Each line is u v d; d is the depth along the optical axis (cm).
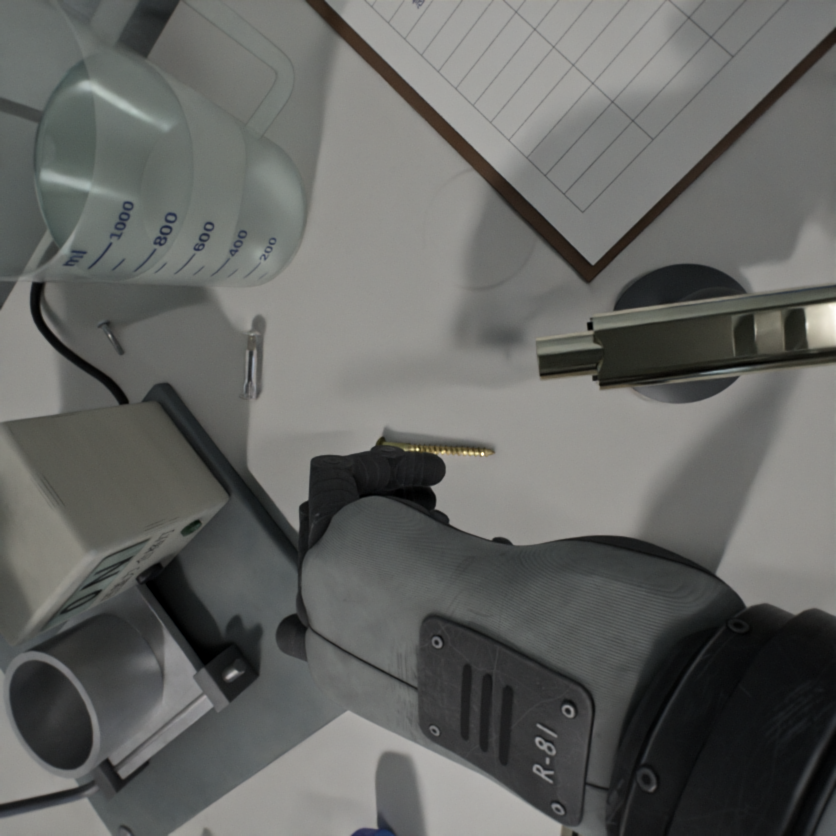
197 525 34.7
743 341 11.5
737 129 24.8
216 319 36.7
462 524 32.7
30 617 29.2
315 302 34.0
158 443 34.9
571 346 12.3
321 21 31.2
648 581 10.4
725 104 24.7
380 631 12.9
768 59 23.9
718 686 8.6
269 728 38.6
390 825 37.9
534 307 29.4
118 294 39.4
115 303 39.7
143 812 44.8
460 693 11.7
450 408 31.9
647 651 9.8
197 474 35.6
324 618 14.1
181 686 37.7
